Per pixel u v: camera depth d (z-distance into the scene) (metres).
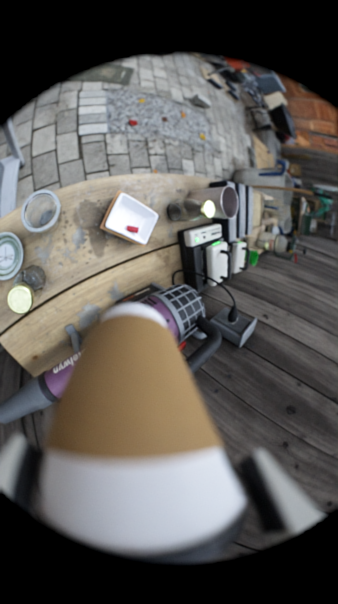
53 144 0.262
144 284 0.439
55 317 0.285
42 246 0.208
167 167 0.821
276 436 0.201
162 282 0.484
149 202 0.332
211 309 0.579
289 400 0.258
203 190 0.350
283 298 0.579
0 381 0.302
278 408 0.252
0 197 0.183
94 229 0.276
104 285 0.353
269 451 0.178
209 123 0.710
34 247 0.195
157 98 0.339
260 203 0.659
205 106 0.504
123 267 0.370
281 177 0.882
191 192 0.382
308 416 0.206
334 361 0.287
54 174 0.397
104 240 0.304
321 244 1.541
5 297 0.174
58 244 0.233
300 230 1.488
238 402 0.291
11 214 0.122
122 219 0.291
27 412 0.144
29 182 0.315
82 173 0.507
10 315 0.193
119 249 0.341
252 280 0.732
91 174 0.547
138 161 0.672
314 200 2.006
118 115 0.347
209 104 0.467
